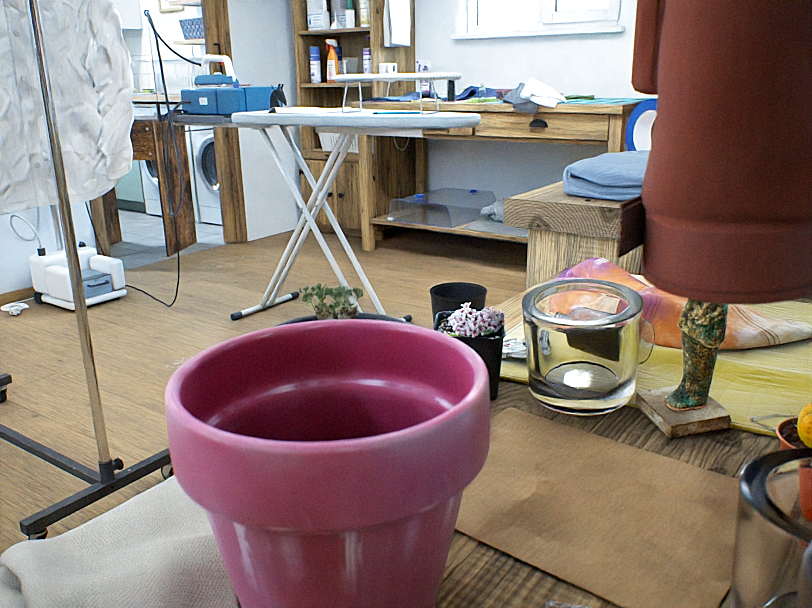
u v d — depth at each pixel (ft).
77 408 8.030
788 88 0.820
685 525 1.376
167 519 1.418
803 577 0.736
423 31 15.201
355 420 1.287
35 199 5.376
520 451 1.650
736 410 1.816
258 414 1.229
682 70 0.851
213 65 14.523
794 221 0.891
